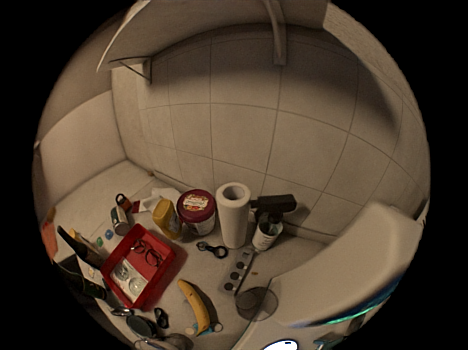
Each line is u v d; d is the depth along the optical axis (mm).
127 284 171
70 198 336
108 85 379
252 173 313
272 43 128
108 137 564
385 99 62
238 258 298
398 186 102
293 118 200
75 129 306
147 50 166
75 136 325
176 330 104
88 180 517
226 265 290
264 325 109
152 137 427
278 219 243
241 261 290
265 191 325
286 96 183
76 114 265
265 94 198
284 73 159
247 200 224
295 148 230
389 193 130
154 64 236
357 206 207
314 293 65
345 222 247
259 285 239
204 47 174
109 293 111
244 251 315
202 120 291
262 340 73
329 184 228
